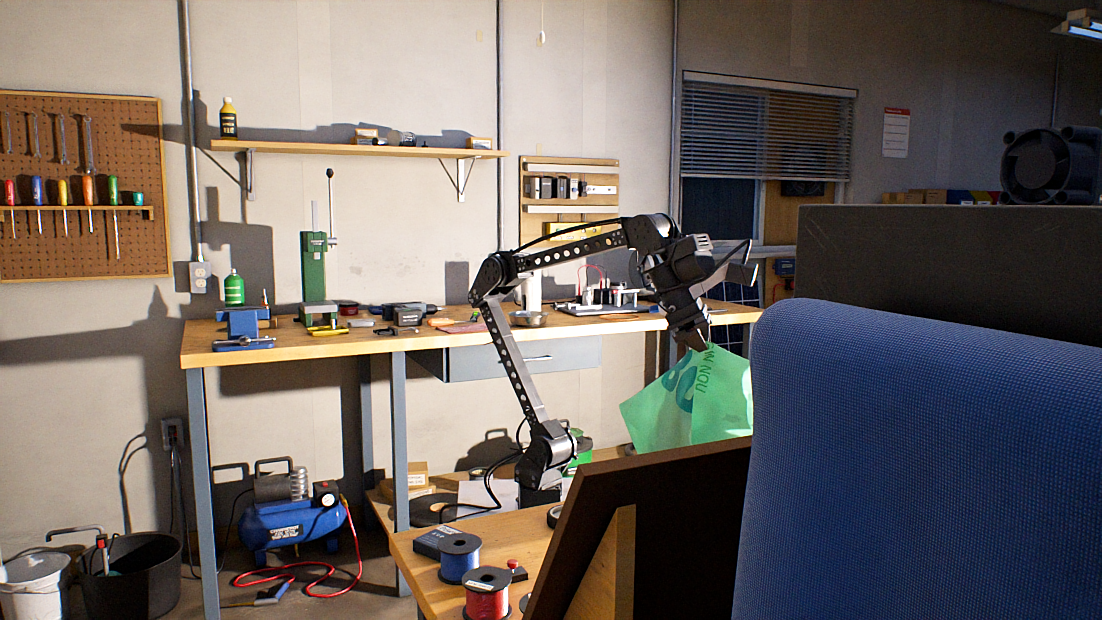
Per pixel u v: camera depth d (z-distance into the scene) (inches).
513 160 123.57
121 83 97.17
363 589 99.64
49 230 95.03
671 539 25.44
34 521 99.44
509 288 63.24
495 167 122.32
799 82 148.71
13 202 91.89
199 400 83.34
